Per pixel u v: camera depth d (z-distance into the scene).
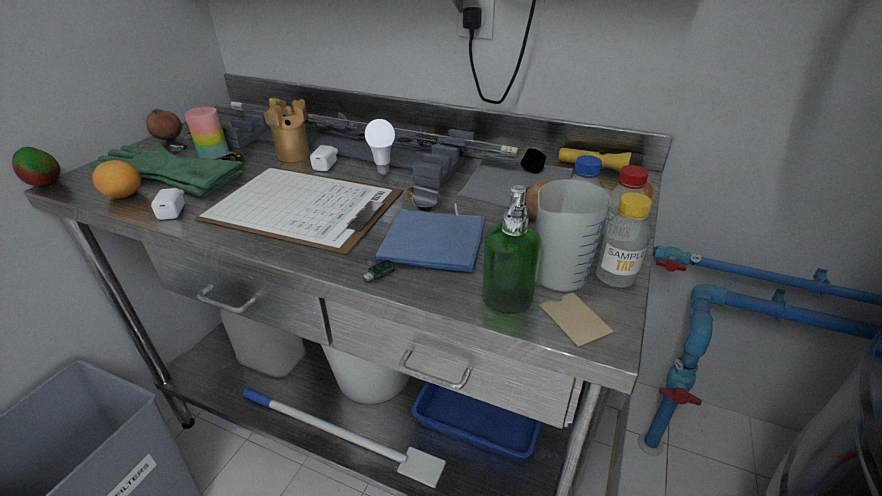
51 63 0.980
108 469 0.954
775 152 0.933
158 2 1.156
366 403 1.274
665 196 1.069
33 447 1.049
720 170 0.992
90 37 1.035
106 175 0.883
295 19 1.198
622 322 0.644
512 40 1.015
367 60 1.181
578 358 0.595
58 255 1.078
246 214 0.870
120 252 1.214
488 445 1.114
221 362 1.398
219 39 1.331
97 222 0.904
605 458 1.377
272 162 1.057
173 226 0.847
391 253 0.759
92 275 1.161
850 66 0.815
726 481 1.168
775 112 0.896
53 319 1.100
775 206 0.988
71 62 1.013
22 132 0.961
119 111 1.130
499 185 0.958
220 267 0.827
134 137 1.178
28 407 1.023
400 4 1.069
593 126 1.007
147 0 1.130
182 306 1.438
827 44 0.811
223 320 1.282
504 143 1.111
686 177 1.028
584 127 1.015
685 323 1.234
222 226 0.845
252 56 1.317
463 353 0.690
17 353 1.047
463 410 1.255
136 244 1.250
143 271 1.288
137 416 0.981
